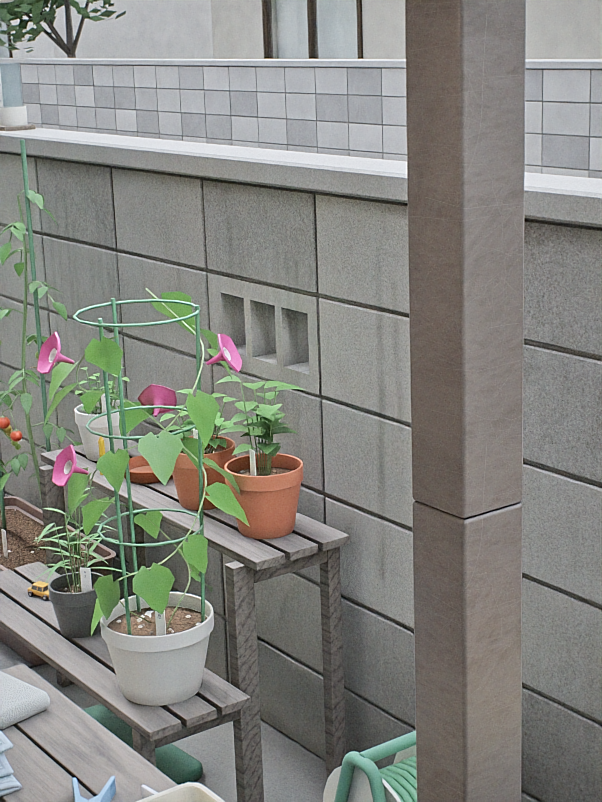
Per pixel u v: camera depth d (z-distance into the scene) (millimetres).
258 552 2638
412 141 1160
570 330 2187
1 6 15542
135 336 3360
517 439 1212
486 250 1149
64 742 1675
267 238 2820
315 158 2751
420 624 1268
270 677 3119
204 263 3036
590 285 2137
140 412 2690
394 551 2661
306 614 2953
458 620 1223
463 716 1242
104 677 2745
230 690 2673
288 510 2699
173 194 3088
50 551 3291
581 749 2338
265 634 3105
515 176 1152
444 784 1282
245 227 2878
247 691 2689
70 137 3490
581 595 2271
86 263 3487
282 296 2815
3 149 3735
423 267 1177
